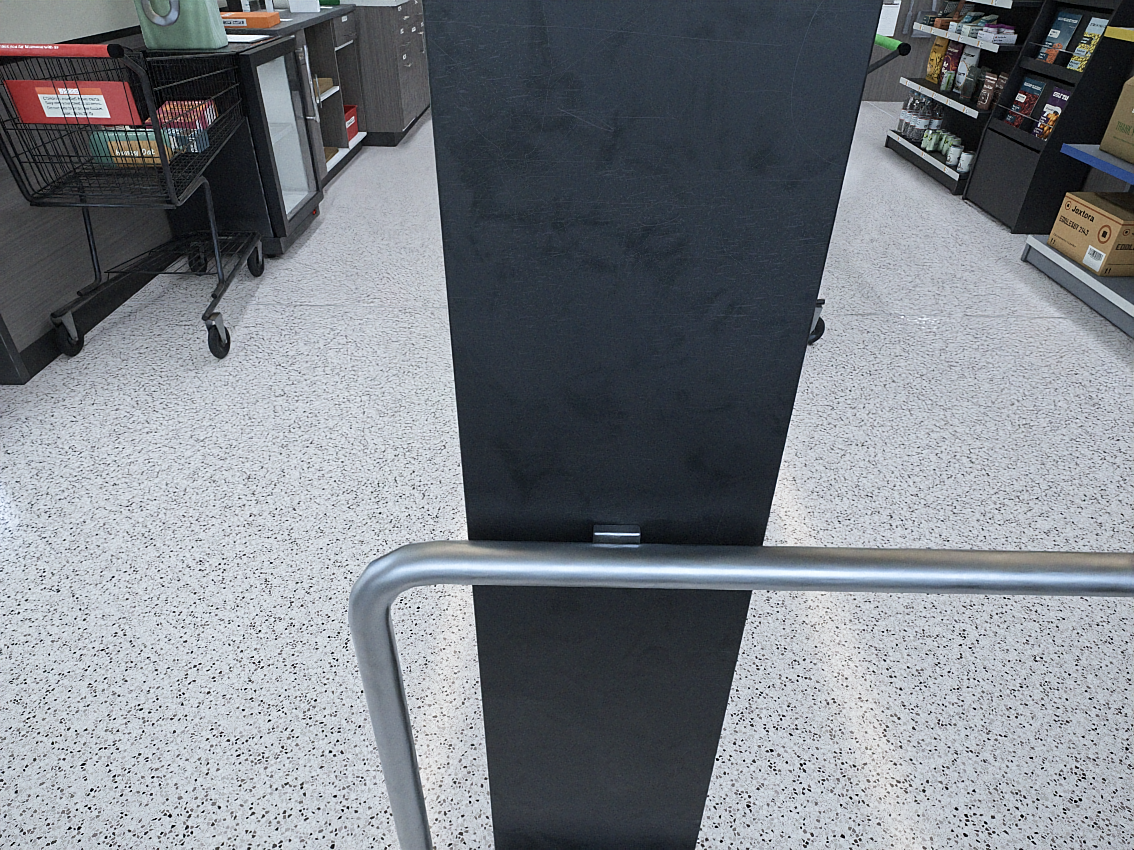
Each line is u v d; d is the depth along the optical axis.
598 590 0.676
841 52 0.423
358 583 0.631
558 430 0.576
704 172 0.462
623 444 0.582
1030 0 3.962
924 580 0.603
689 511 0.620
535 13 0.414
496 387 0.554
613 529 0.624
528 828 0.917
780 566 0.604
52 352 2.646
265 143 3.169
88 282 2.840
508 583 0.614
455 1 0.412
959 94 4.670
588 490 0.609
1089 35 3.554
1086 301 3.132
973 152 4.413
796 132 0.448
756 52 0.424
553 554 0.607
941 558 0.608
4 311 2.422
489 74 0.433
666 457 0.589
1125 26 3.340
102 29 2.902
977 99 4.468
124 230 3.062
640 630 0.706
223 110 2.808
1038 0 3.969
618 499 0.614
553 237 0.488
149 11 2.873
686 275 0.501
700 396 0.556
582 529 0.634
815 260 0.494
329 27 4.382
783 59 0.426
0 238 2.400
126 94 2.234
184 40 3.018
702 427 0.572
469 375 0.549
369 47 4.943
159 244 3.324
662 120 0.445
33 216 2.545
